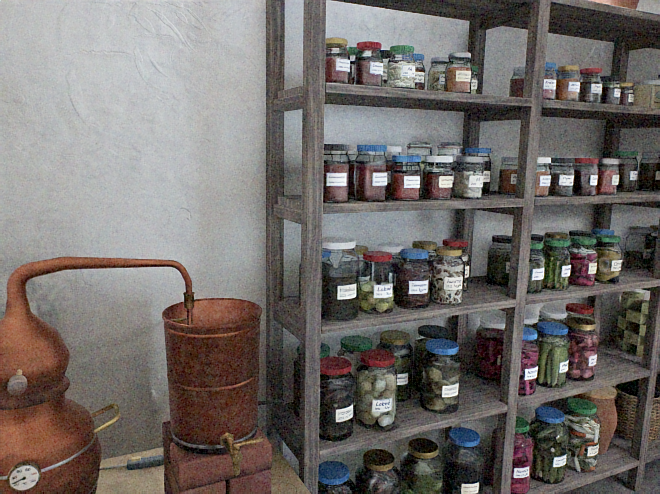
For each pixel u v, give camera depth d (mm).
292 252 1745
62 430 1118
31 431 1086
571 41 2114
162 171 1531
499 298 1759
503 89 2008
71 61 1391
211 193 1601
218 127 1579
